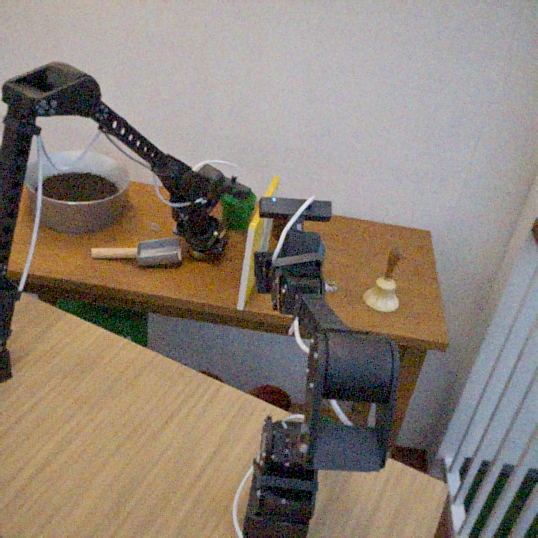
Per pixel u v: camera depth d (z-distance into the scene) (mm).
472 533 2295
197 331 2278
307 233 1167
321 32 1713
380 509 1213
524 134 1809
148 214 1849
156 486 1190
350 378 713
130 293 1604
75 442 1239
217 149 1912
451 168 1880
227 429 1307
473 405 2203
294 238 1163
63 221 1704
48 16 1753
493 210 1938
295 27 1712
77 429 1262
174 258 1656
